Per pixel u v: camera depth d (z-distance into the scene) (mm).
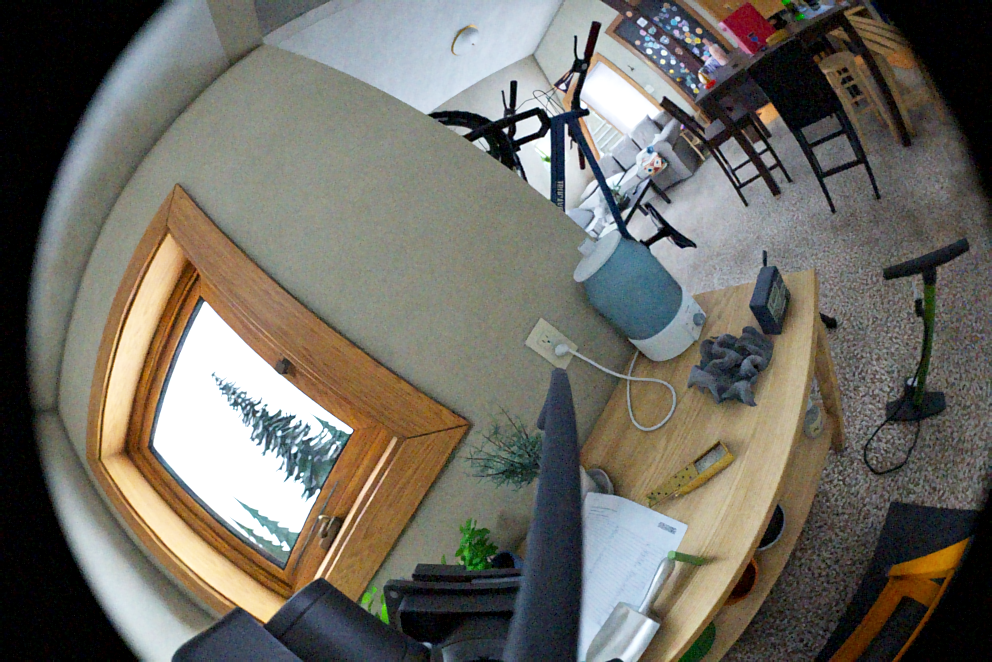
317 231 476
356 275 505
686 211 2533
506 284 608
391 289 528
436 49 1620
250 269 408
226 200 387
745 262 1466
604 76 2979
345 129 490
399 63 1463
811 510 528
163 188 288
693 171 2838
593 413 666
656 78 2579
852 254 733
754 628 409
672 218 2734
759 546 430
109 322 209
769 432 292
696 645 329
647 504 401
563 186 934
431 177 561
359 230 507
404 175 540
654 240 1026
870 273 617
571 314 657
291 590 485
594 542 430
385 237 526
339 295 492
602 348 682
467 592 115
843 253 789
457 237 577
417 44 1400
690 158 2850
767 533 456
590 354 670
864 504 356
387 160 527
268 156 422
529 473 457
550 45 2808
